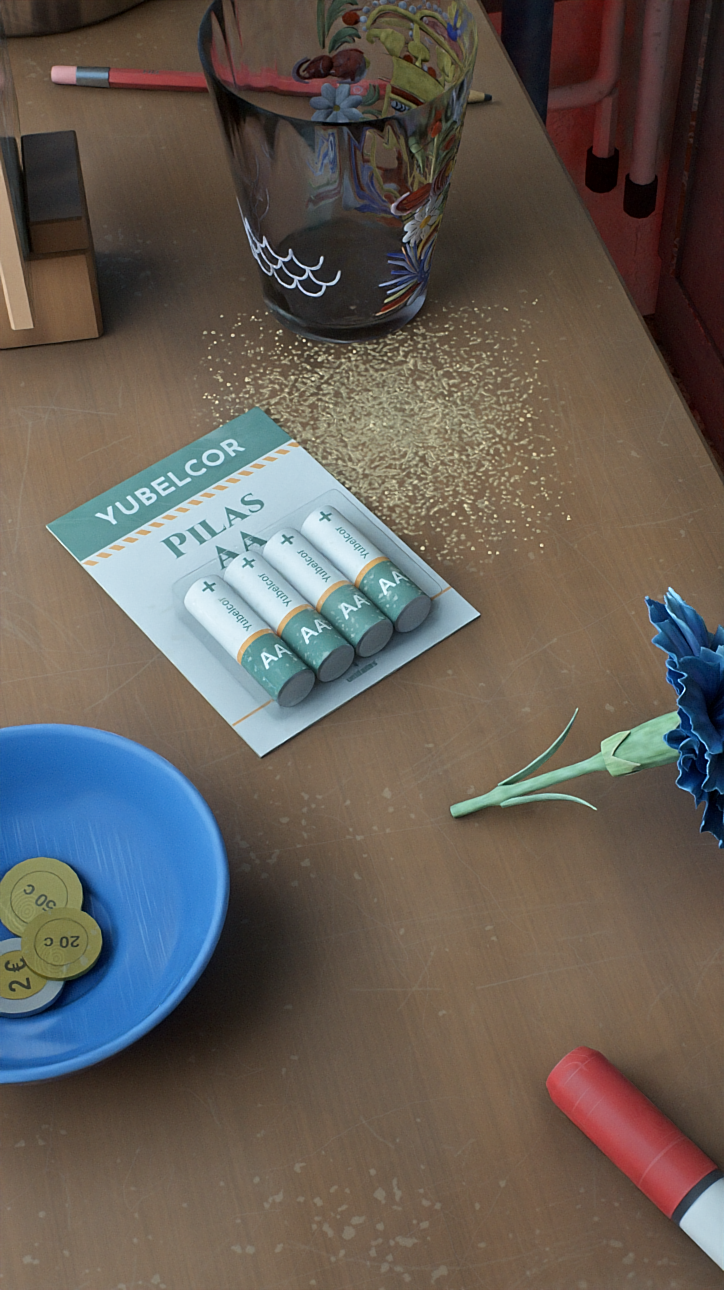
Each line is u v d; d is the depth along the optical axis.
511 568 0.646
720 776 0.531
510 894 0.572
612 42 1.475
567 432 0.682
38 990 0.543
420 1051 0.542
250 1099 0.534
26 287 0.642
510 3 1.259
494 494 0.665
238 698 0.614
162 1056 0.542
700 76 1.522
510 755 0.601
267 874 0.577
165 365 0.705
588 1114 0.514
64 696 0.617
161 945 0.548
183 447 0.681
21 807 0.574
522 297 0.723
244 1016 0.549
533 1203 0.515
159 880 0.560
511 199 0.756
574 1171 0.521
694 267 1.641
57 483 0.671
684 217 1.630
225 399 0.694
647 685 0.616
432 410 0.689
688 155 1.581
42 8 0.810
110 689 0.618
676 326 1.703
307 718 0.609
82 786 0.573
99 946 0.550
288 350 0.709
